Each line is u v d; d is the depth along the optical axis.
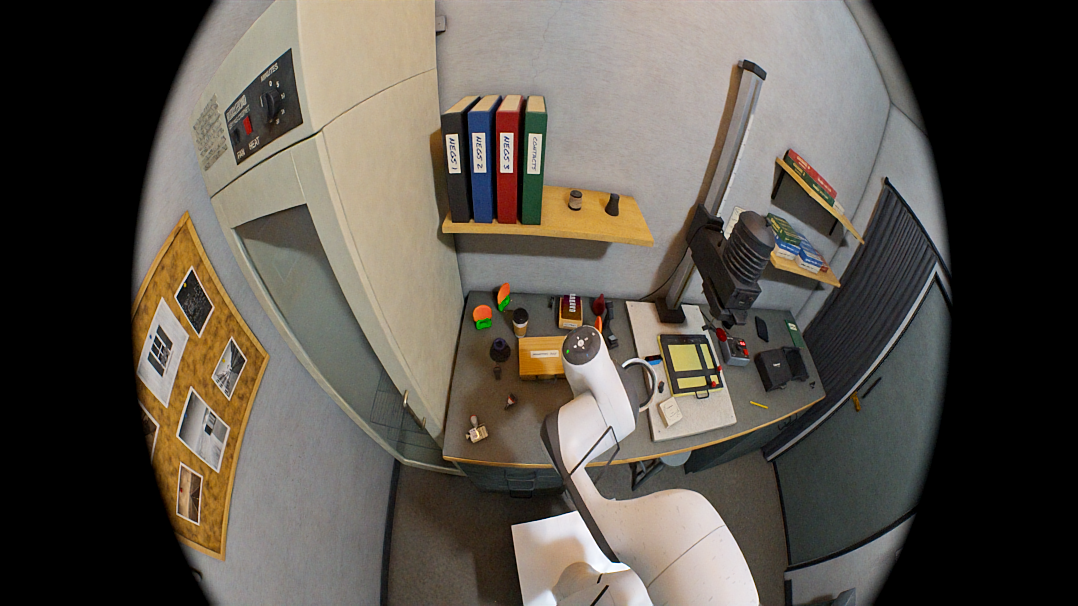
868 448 0.482
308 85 0.172
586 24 0.526
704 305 1.265
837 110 0.414
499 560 1.197
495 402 0.896
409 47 0.401
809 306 1.239
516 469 0.890
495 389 0.925
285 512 0.426
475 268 1.116
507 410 0.883
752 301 0.612
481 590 1.067
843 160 0.549
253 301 0.424
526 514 1.387
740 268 0.616
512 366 0.987
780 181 0.741
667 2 0.441
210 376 0.224
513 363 0.995
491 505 1.400
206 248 0.214
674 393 0.896
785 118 0.569
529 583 0.607
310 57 0.155
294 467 0.539
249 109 0.139
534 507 1.418
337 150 0.271
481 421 0.849
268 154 0.203
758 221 0.547
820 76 0.372
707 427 0.836
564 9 0.499
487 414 0.867
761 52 0.445
